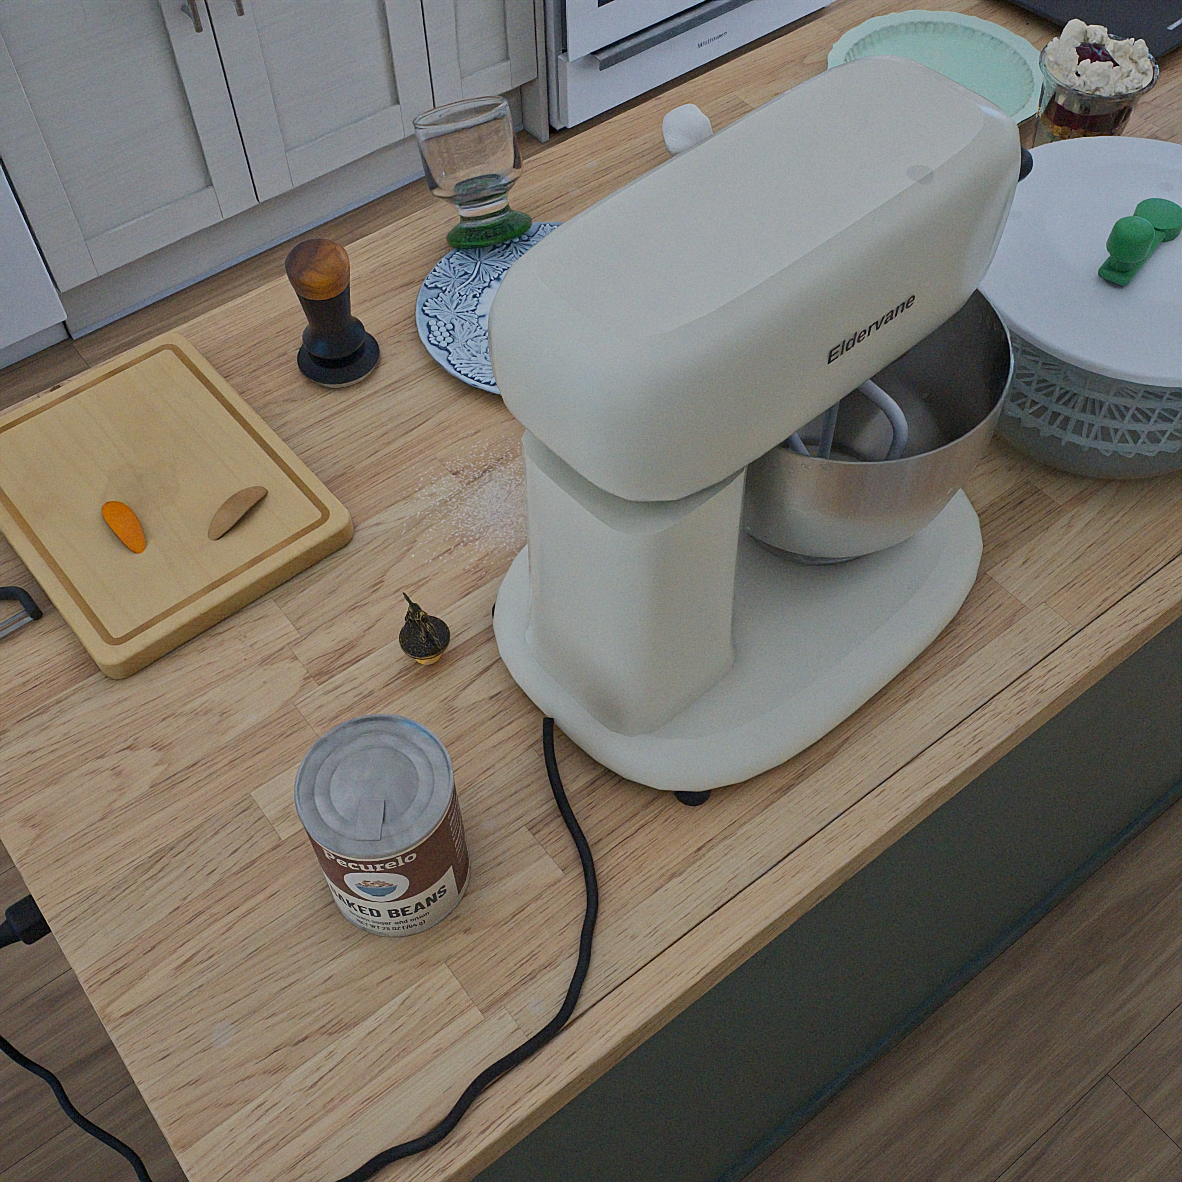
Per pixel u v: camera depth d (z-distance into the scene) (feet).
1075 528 3.147
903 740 2.818
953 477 2.579
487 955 2.556
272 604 3.056
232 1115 2.390
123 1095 5.320
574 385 1.944
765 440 2.209
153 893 2.643
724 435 2.099
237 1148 2.356
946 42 4.293
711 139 2.191
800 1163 5.126
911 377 2.996
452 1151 2.348
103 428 3.292
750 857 2.666
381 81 7.848
